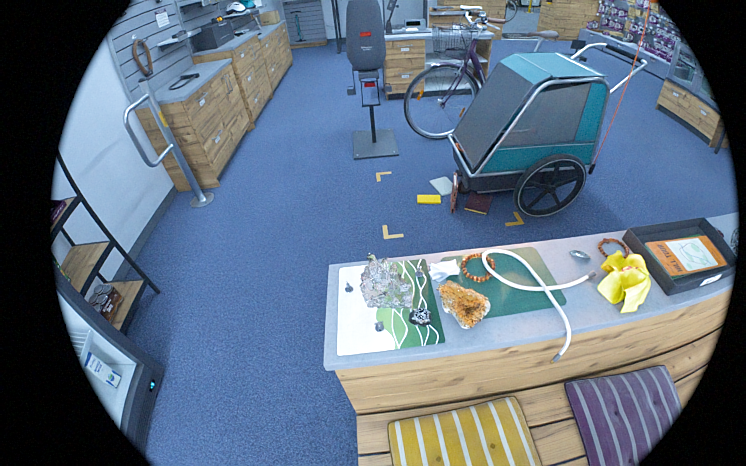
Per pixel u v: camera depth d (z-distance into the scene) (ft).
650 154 8.696
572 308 1.962
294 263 5.960
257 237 6.558
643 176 7.795
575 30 21.394
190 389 4.126
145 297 5.394
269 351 4.607
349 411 3.936
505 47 19.577
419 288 2.135
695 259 2.123
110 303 4.474
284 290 5.481
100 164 5.307
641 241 2.360
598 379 2.624
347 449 3.581
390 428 2.468
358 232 6.555
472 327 1.905
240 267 5.926
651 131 9.927
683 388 2.490
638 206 6.849
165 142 7.024
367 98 12.659
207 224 6.955
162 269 5.929
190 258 6.146
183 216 7.226
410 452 2.273
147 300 5.341
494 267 2.217
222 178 8.448
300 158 9.069
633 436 2.146
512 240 6.200
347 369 1.923
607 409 2.378
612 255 2.190
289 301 5.300
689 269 2.057
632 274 1.903
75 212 4.589
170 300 5.345
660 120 10.699
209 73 7.738
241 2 11.952
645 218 6.522
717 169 8.093
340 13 21.440
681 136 9.708
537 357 2.205
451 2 19.615
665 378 2.501
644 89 13.521
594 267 2.208
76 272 3.930
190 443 3.551
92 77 4.866
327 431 3.746
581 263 2.244
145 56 6.551
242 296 5.402
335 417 3.879
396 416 2.620
